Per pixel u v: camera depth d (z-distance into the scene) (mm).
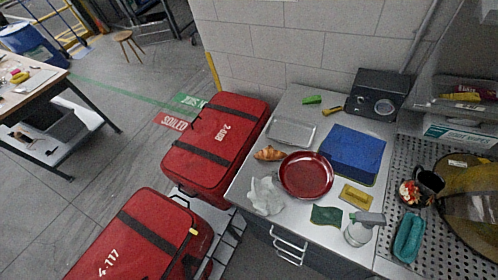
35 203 2152
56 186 2239
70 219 1978
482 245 660
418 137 934
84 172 2293
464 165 807
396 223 800
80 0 4151
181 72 3157
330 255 843
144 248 955
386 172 862
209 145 1251
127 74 3374
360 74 964
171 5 4912
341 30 945
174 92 2889
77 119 2287
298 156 946
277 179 920
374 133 980
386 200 799
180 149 1272
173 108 2691
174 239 964
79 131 2347
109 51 3977
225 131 1287
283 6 986
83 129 2357
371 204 789
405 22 815
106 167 2286
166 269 899
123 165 2264
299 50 1120
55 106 2421
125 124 2657
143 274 894
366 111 1007
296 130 1057
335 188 857
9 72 2082
